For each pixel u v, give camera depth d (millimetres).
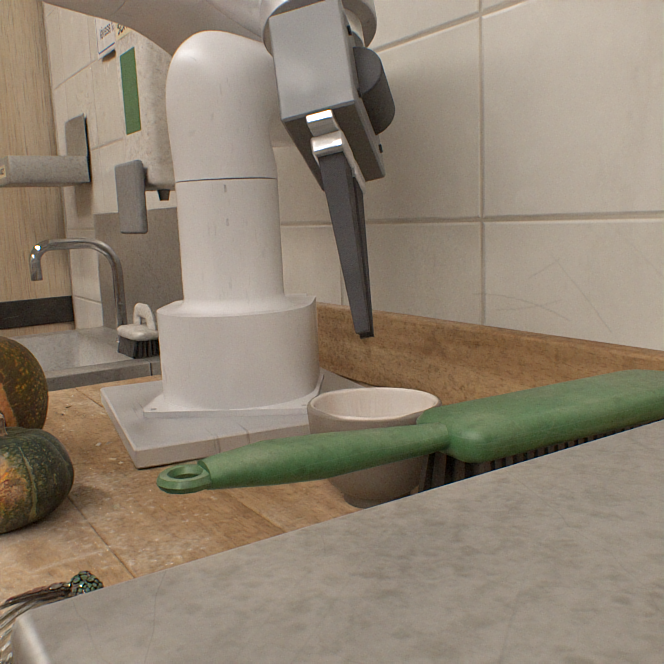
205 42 530
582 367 480
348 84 425
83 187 1504
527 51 515
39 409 477
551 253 520
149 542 374
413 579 146
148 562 352
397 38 629
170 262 1113
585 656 119
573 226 501
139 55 882
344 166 438
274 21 450
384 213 675
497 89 542
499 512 176
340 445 299
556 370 499
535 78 512
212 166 539
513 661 118
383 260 685
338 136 436
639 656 118
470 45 559
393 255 672
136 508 419
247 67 537
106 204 1387
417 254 643
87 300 1591
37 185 1466
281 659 122
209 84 527
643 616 130
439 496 188
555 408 345
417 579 146
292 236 820
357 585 145
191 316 542
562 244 511
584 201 491
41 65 1615
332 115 426
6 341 477
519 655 120
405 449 312
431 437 321
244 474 278
